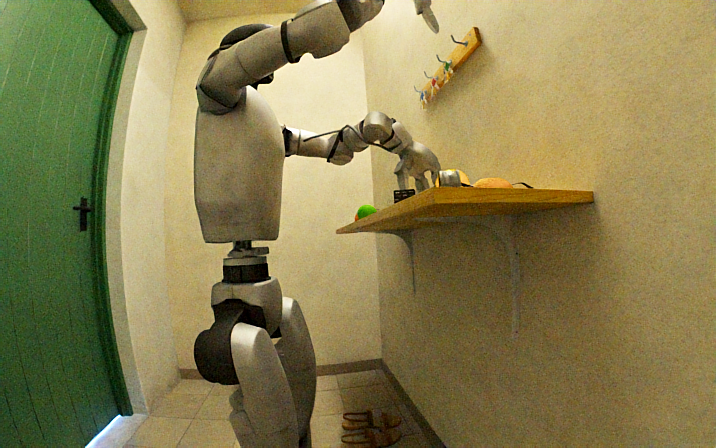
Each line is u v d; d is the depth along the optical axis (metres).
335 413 1.197
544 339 0.443
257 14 1.639
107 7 0.821
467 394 0.704
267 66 0.339
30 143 0.604
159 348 1.272
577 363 0.360
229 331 0.375
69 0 0.617
